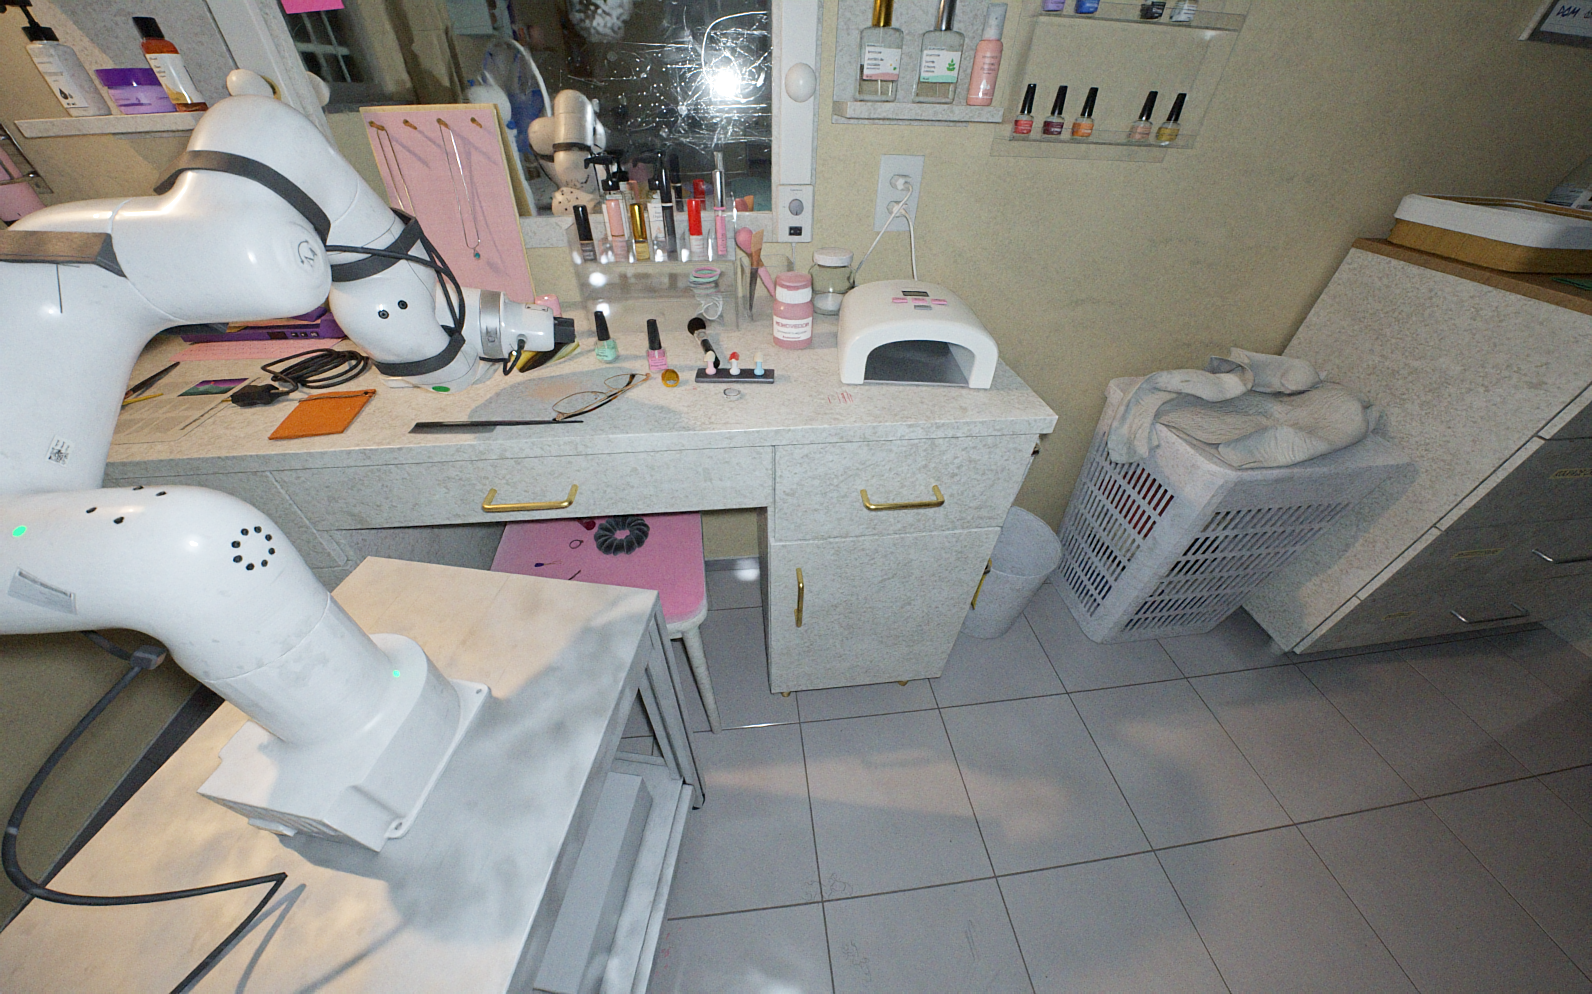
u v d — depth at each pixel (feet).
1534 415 2.373
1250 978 2.390
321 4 1.945
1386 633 3.573
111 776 2.820
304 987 0.966
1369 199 2.981
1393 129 2.730
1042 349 3.451
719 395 2.039
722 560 4.449
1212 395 2.967
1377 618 3.388
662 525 2.888
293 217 1.027
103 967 0.965
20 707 2.449
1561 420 2.288
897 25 2.235
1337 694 3.610
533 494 1.975
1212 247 3.093
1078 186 2.793
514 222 2.453
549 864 1.159
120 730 2.888
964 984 2.398
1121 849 2.855
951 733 3.408
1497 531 2.840
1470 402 2.611
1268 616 3.811
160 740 3.083
